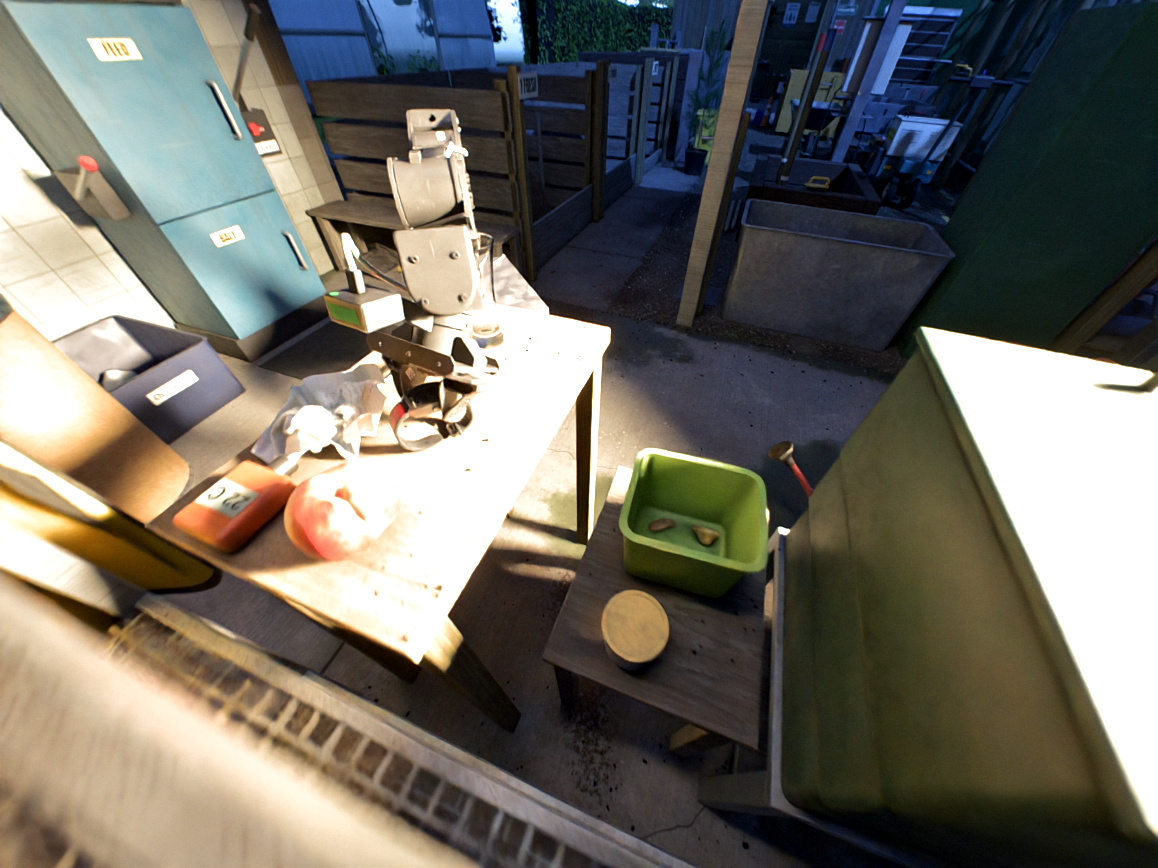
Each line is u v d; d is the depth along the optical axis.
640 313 2.187
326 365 1.763
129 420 1.125
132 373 1.561
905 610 0.342
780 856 0.734
